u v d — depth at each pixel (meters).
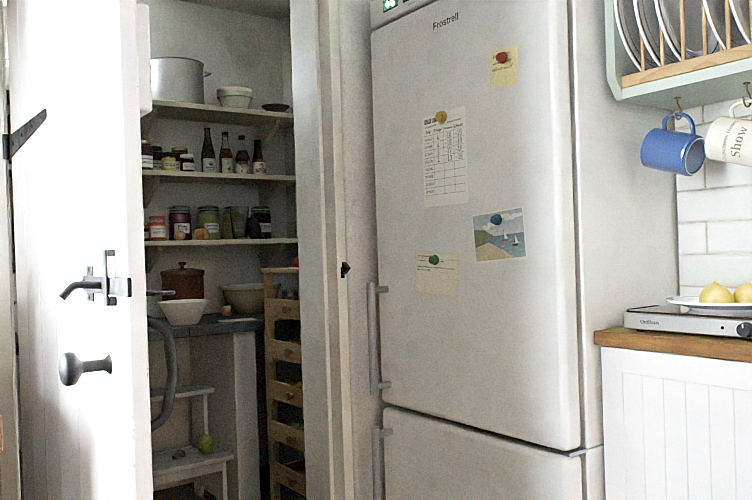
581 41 1.329
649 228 1.455
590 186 1.339
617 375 1.306
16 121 1.252
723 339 1.153
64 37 0.916
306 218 1.870
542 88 1.306
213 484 2.926
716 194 1.427
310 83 1.808
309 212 1.856
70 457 0.962
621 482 1.306
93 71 0.797
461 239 1.501
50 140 1.009
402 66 1.651
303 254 1.889
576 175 1.325
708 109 1.435
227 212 3.287
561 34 1.295
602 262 1.358
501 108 1.393
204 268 3.318
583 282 1.324
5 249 1.310
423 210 1.603
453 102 1.508
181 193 3.256
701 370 1.171
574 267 1.309
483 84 1.432
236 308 3.201
